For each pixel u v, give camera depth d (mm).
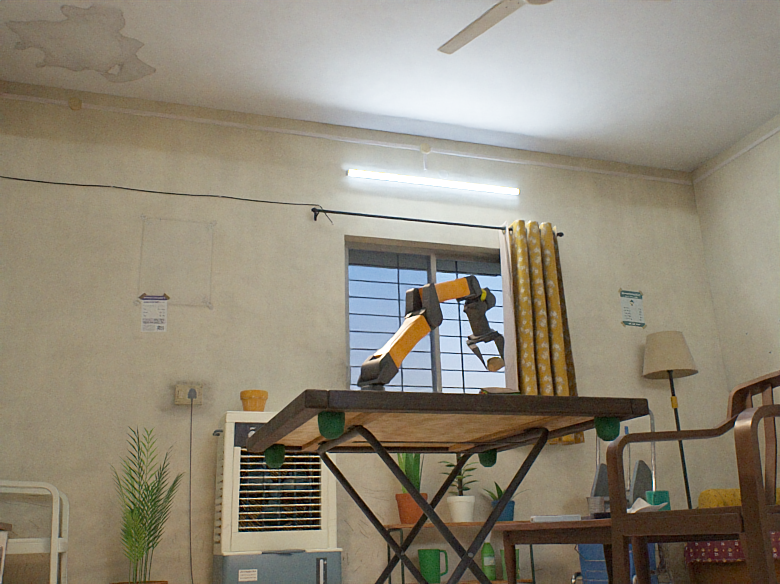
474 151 5125
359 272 4716
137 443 3914
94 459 3830
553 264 4829
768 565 1646
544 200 5177
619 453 2187
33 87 4329
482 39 4072
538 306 4709
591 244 5183
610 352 4961
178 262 4272
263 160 4627
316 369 4324
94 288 4088
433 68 4310
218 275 4319
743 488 1737
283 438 2184
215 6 3755
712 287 5365
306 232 4567
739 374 5068
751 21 3998
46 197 4160
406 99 4606
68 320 3997
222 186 4494
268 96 4529
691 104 4762
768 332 4861
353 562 4059
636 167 5518
